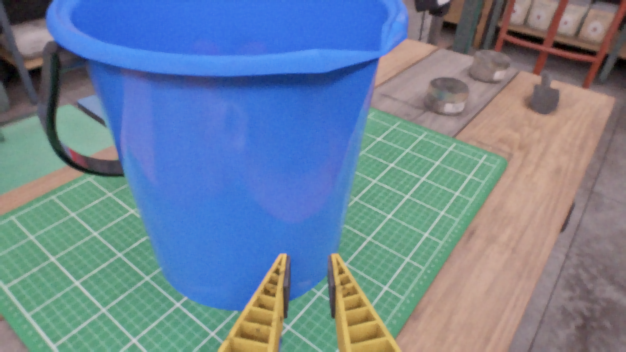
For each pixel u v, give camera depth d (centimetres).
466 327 40.1
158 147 28.3
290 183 30.7
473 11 157.2
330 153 31.2
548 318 133.2
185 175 29.2
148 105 26.1
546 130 71.1
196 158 28.0
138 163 30.8
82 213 50.3
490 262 46.8
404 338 38.9
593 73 162.1
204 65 22.1
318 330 39.0
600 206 179.2
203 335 38.1
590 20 282.3
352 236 48.9
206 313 40.0
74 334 37.6
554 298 139.6
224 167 28.4
